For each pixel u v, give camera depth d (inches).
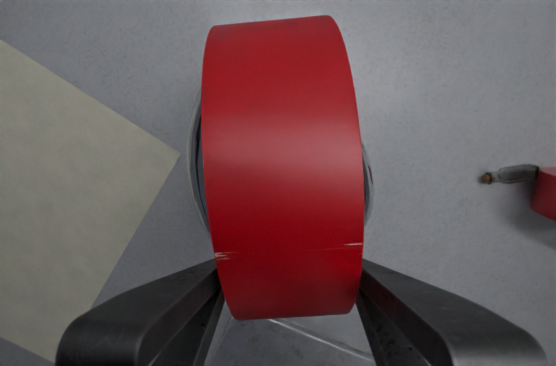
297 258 3.98
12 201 16.61
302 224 3.78
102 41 14.52
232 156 3.70
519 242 17.26
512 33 14.42
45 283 17.94
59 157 15.97
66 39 14.50
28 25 14.34
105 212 16.78
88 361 2.63
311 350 18.51
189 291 3.64
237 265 4.04
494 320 2.79
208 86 3.91
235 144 3.71
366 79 14.97
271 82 3.87
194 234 17.13
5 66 14.80
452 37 14.47
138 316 2.95
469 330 2.63
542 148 15.86
